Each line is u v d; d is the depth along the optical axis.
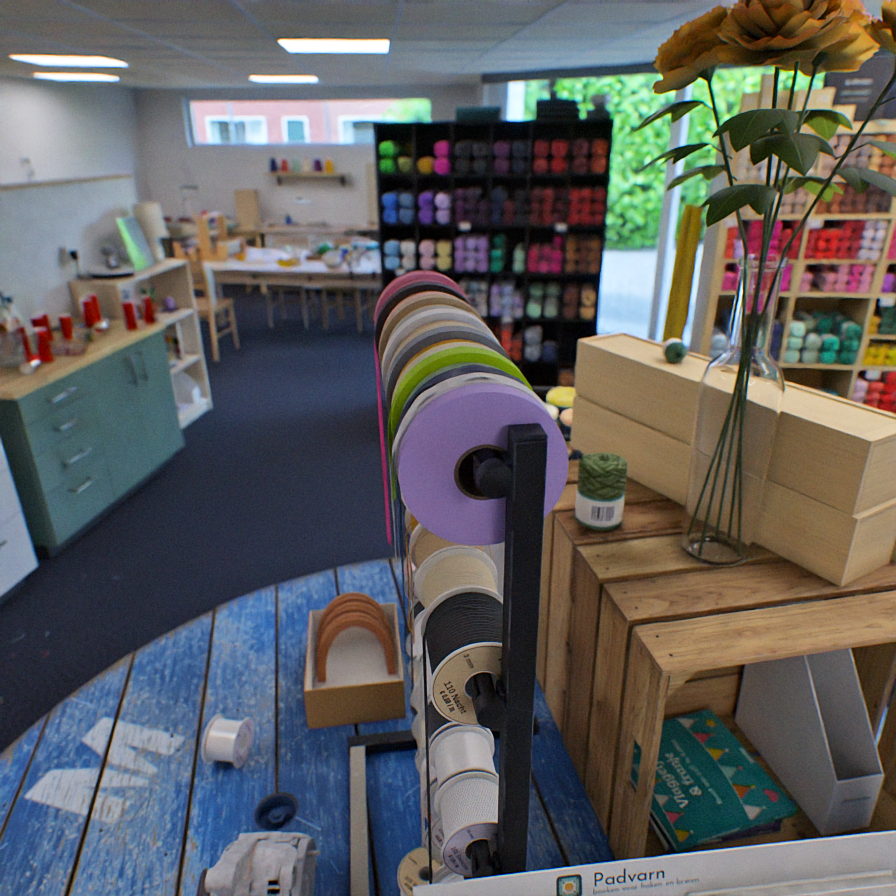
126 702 1.486
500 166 4.214
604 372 1.431
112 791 1.290
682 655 0.946
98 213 4.299
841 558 1.071
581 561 1.177
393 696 1.406
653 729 0.967
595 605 1.134
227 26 3.358
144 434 3.926
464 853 0.727
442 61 5.213
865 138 3.141
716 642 0.970
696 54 0.891
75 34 3.691
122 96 8.368
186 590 3.132
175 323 4.746
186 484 4.066
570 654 1.281
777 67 0.763
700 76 0.944
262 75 6.522
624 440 1.413
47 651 2.777
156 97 8.528
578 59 5.218
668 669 0.923
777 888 0.671
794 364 3.567
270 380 5.734
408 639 1.209
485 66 5.701
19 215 3.701
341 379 5.742
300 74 6.406
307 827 1.216
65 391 3.294
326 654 1.510
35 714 2.489
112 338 3.721
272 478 4.124
